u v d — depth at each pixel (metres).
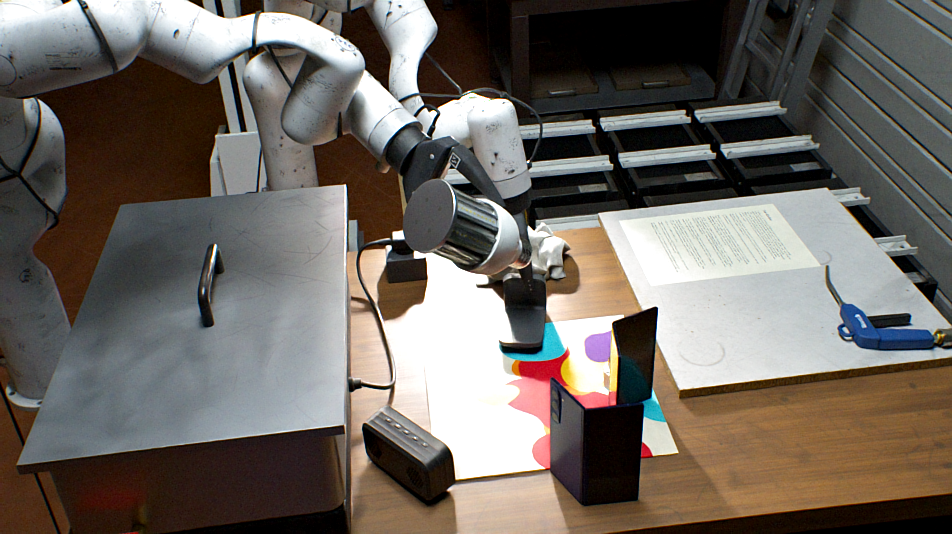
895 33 2.697
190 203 1.481
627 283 1.619
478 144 1.404
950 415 1.340
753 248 1.670
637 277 1.611
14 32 1.060
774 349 1.443
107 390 1.125
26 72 1.081
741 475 1.260
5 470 2.388
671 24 4.177
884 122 2.796
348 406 1.333
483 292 1.620
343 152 3.739
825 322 1.493
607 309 1.567
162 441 1.051
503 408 1.377
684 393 1.381
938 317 1.494
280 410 1.084
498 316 1.562
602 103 3.605
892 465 1.267
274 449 1.086
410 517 1.220
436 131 1.403
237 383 1.125
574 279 1.641
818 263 1.625
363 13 5.047
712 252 1.665
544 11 3.285
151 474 1.082
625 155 2.546
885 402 1.365
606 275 1.648
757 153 2.532
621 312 1.559
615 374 1.246
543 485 1.256
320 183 3.539
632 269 1.631
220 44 1.155
